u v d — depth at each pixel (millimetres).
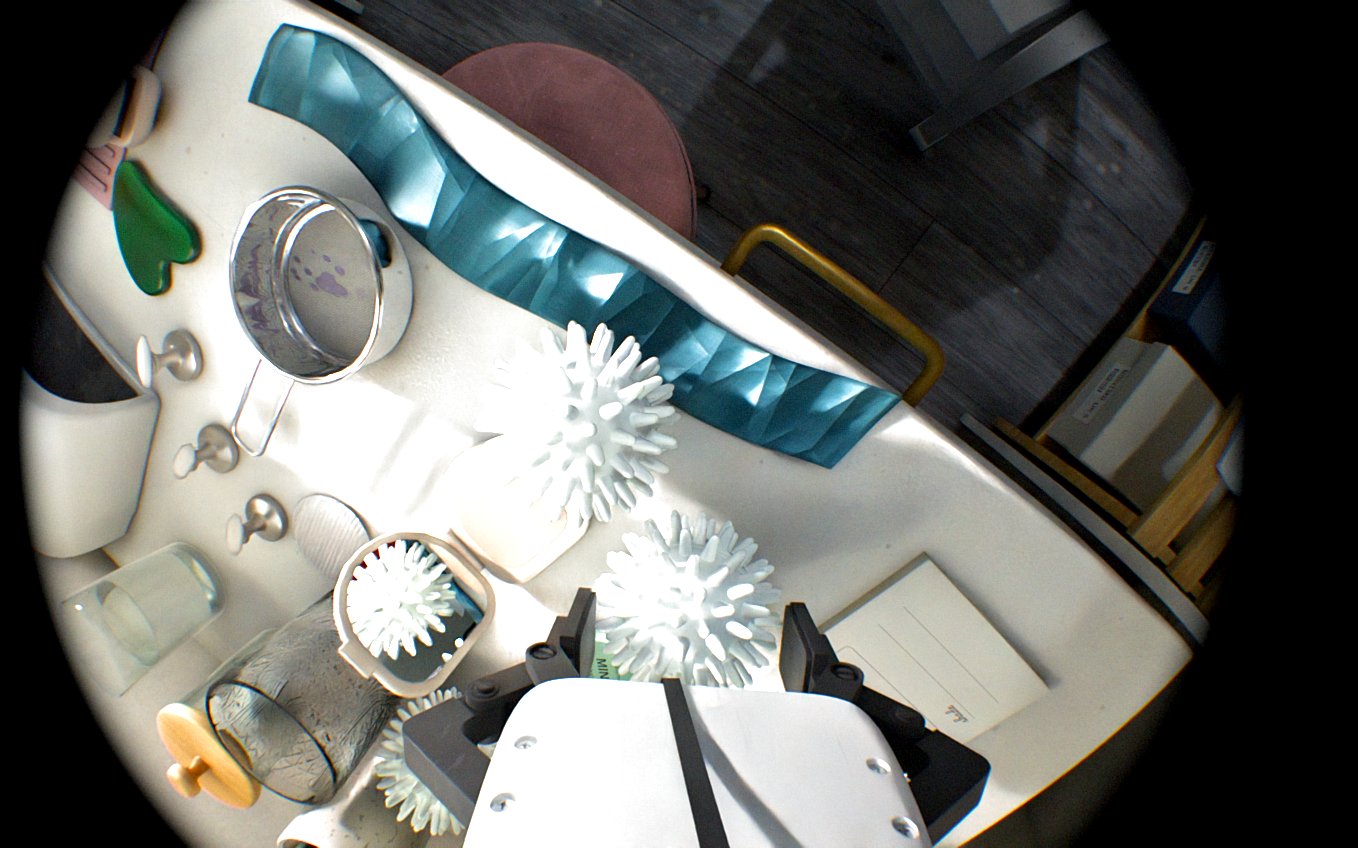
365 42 220
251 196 253
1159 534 516
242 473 308
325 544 303
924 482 227
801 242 283
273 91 232
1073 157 758
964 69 588
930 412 927
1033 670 235
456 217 234
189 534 338
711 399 233
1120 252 781
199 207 261
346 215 212
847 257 882
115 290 292
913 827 98
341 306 259
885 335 906
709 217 909
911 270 867
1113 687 235
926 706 251
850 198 854
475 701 154
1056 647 235
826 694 154
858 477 232
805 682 174
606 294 229
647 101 479
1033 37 556
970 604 231
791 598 256
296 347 260
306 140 238
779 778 108
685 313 225
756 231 285
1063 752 251
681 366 232
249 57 231
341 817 265
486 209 228
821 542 244
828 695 153
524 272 235
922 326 889
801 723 129
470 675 316
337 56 221
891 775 112
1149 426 636
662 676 200
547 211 226
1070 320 832
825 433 227
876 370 926
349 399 275
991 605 236
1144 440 643
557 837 93
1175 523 508
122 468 306
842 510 238
